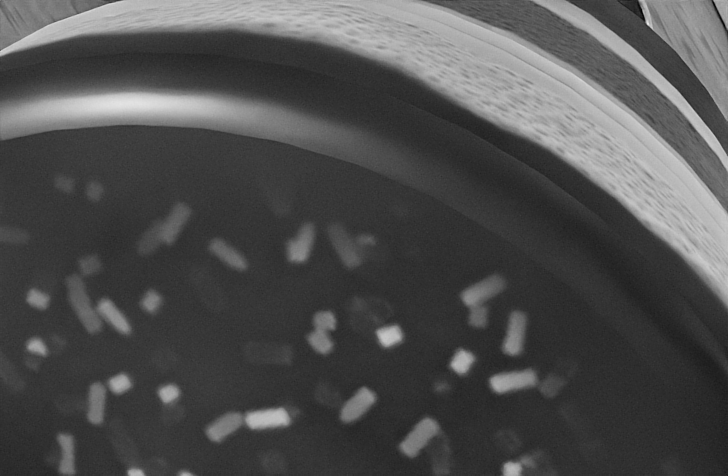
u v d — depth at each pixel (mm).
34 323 90
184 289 88
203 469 91
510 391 85
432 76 89
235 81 84
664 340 83
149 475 92
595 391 84
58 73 87
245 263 86
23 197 88
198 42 87
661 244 87
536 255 83
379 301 85
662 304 83
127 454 92
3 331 91
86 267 88
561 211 83
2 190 88
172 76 85
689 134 122
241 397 89
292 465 90
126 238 87
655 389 84
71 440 92
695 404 84
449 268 84
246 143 84
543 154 86
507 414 86
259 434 90
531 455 86
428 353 86
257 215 85
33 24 464
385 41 92
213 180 85
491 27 107
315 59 86
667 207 94
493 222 83
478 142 84
